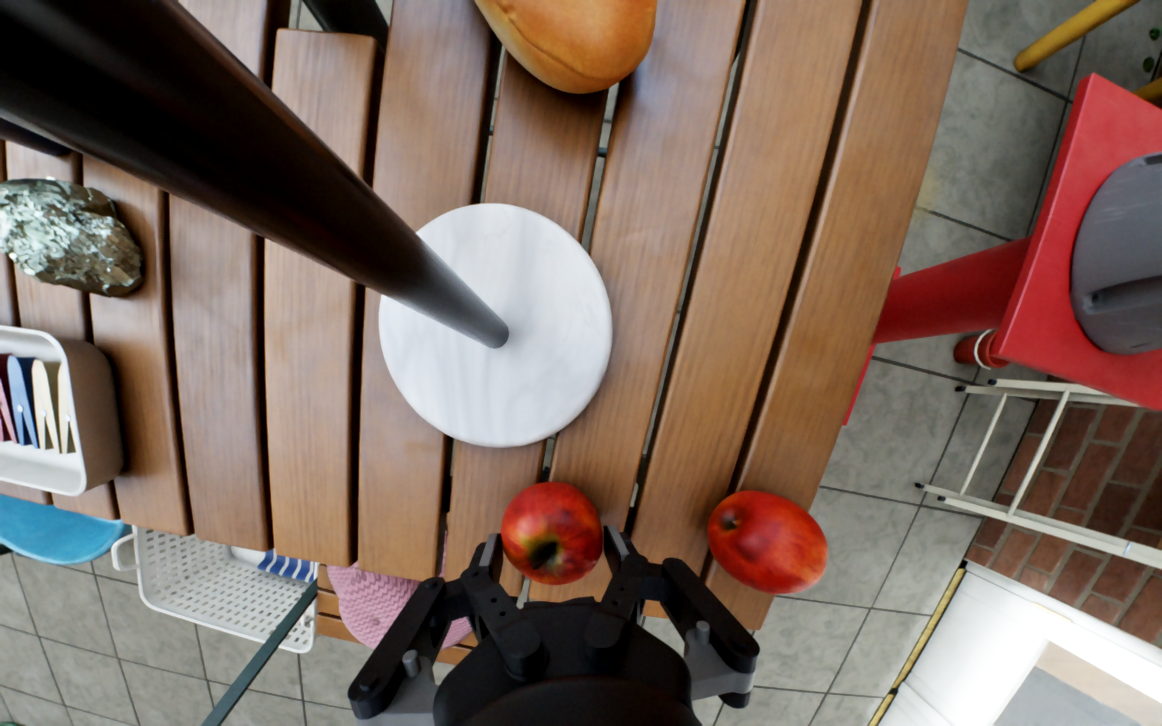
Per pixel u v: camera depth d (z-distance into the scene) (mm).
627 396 205
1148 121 261
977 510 828
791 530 161
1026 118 735
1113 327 293
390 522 225
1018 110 731
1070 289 305
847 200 177
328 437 210
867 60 158
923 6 150
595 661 93
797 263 195
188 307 188
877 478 990
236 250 181
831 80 161
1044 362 325
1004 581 960
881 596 1102
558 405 191
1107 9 530
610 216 179
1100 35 673
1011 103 727
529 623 102
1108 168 274
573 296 177
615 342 197
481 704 83
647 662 95
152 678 1190
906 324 544
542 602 124
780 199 177
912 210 178
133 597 1091
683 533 229
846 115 167
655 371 201
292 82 159
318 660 1156
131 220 174
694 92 163
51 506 943
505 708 61
